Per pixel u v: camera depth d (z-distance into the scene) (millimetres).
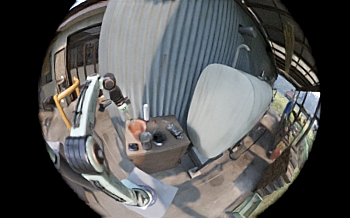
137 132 640
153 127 730
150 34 482
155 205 232
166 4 375
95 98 158
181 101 897
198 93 708
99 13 759
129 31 409
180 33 543
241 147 1440
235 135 411
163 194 323
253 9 435
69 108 1192
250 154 1245
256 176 735
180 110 967
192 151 1162
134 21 381
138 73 598
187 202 560
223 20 575
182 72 742
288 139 851
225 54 811
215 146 546
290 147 445
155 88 713
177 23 501
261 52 1103
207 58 753
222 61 855
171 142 632
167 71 679
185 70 744
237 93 398
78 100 98
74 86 597
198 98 711
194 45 644
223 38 702
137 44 487
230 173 949
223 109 487
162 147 579
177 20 485
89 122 103
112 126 1422
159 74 668
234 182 776
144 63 580
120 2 232
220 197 581
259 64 1263
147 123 755
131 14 334
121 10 278
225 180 846
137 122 627
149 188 321
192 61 727
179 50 629
